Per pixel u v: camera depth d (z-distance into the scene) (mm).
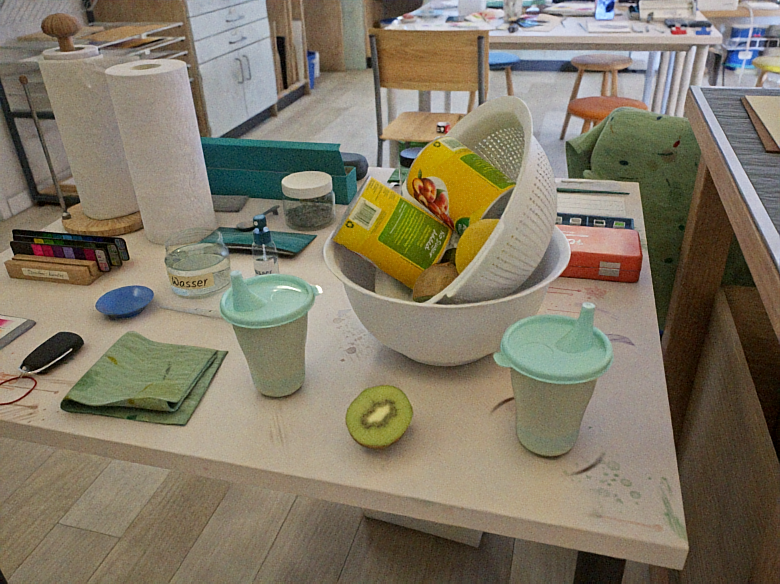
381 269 663
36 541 1403
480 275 562
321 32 5371
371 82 5115
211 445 579
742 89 958
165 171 885
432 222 648
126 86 827
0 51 2862
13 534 1422
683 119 1092
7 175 2966
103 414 617
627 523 489
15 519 1458
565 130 3632
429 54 2107
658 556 479
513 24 2565
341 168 1009
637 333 704
